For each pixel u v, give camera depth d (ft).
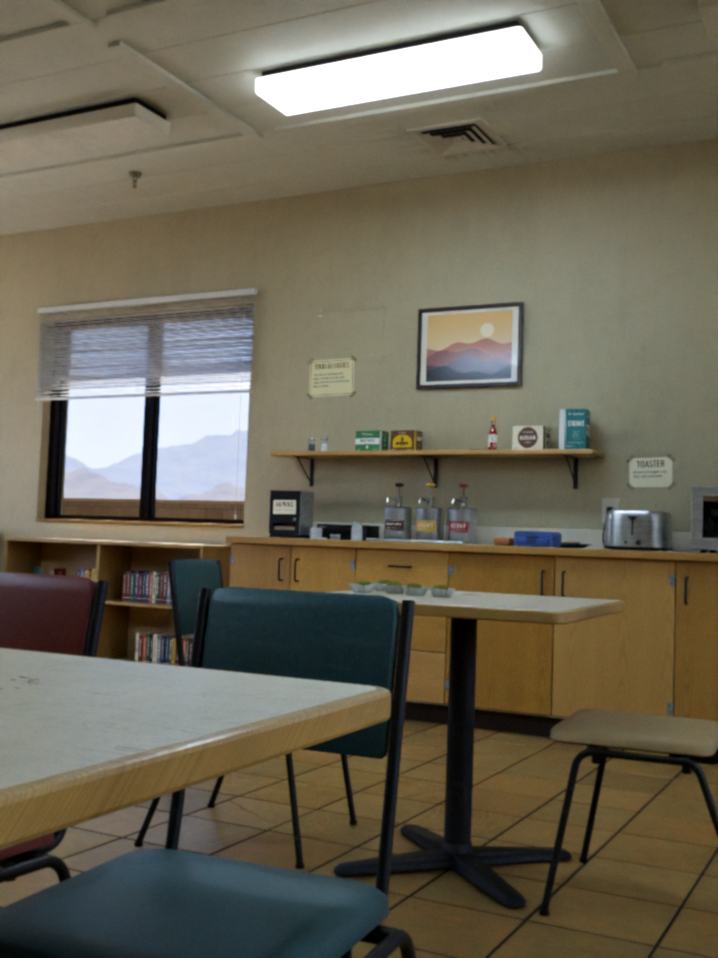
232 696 3.283
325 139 18.300
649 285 17.976
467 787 9.658
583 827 11.230
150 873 4.636
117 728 2.678
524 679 16.537
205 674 3.776
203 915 4.164
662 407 17.732
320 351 20.848
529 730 16.711
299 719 2.988
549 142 18.065
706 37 14.163
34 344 24.354
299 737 2.984
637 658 15.768
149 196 21.757
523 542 16.870
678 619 15.537
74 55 15.387
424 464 19.652
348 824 11.024
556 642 16.347
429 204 19.986
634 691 15.753
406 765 14.043
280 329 21.312
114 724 2.732
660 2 13.303
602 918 8.478
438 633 17.252
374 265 20.433
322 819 11.183
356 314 20.537
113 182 20.959
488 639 16.854
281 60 15.324
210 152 19.123
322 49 14.932
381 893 4.528
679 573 15.578
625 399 18.026
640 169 18.188
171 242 22.740
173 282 22.638
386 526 18.964
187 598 10.554
